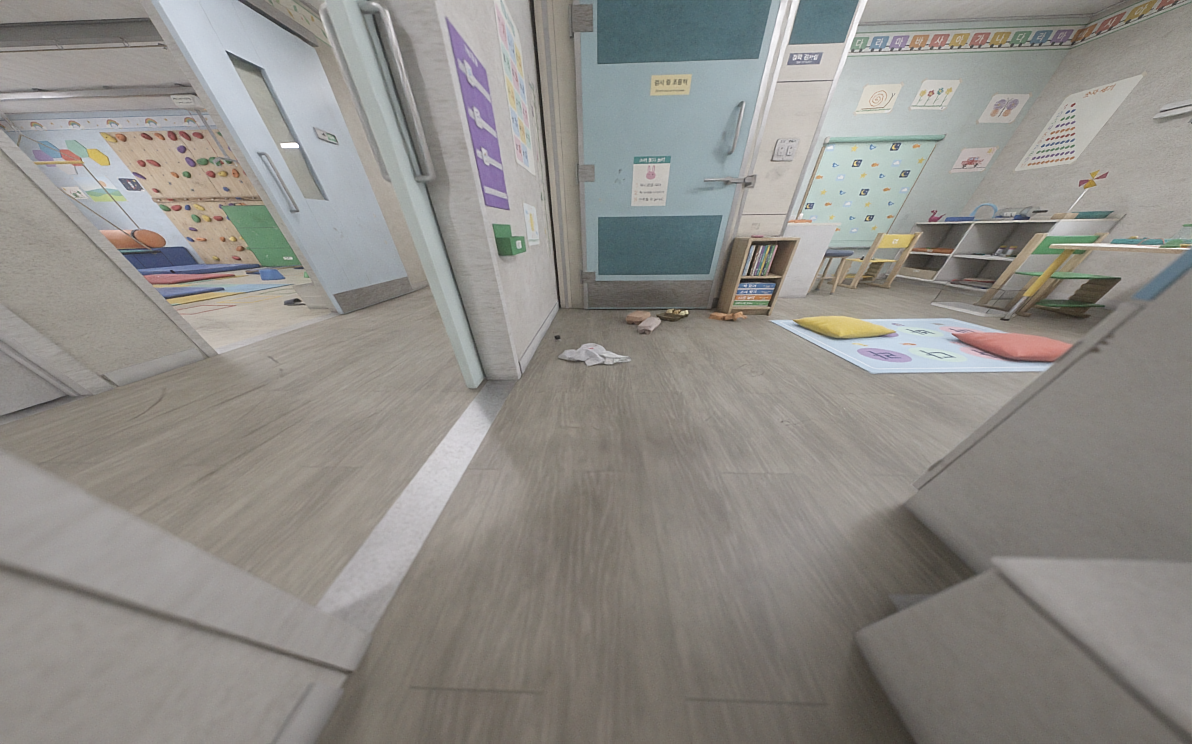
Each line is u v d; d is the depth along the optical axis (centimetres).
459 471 81.1
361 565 58.5
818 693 41.7
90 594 21.9
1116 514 40.6
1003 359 142.0
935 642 35.4
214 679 29.0
